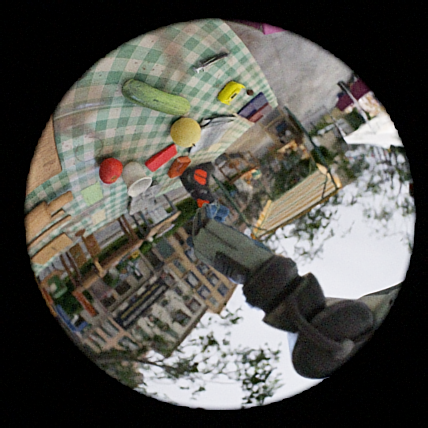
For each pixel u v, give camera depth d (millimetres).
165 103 168
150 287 1632
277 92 1440
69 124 72
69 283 1580
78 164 152
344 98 1963
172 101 176
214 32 64
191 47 89
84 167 174
